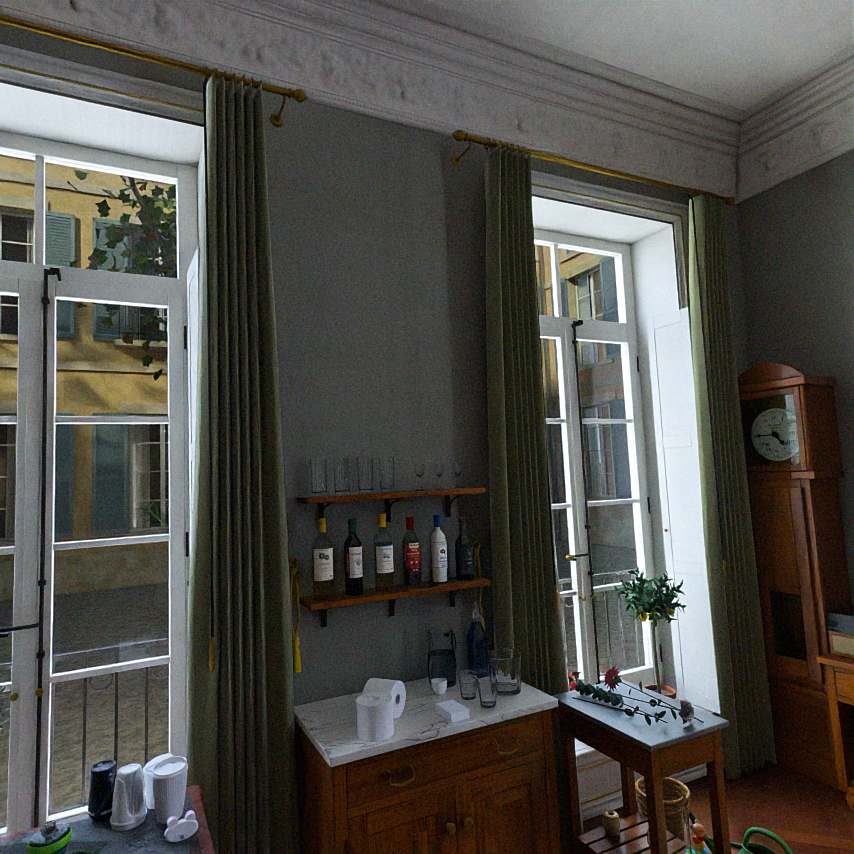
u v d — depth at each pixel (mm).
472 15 2698
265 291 2304
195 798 1766
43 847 1335
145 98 2313
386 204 2764
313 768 2113
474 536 2797
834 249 3368
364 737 1992
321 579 2328
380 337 2684
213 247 2214
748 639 3330
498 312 2768
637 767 2133
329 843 1929
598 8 2695
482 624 2715
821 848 2625
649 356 3683
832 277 3376
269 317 2285
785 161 3576
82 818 1694
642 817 2542
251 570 2218
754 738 3262
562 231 3636
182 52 2390
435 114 2895
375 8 2584
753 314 3789
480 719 2130
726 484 3362
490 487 2738
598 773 2970
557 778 2732
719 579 3272
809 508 3207
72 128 2407
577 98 3164
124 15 2294
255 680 2213
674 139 3530
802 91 3314
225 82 2335
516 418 2795
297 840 2193
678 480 3502
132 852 1517
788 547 3286
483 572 2799
